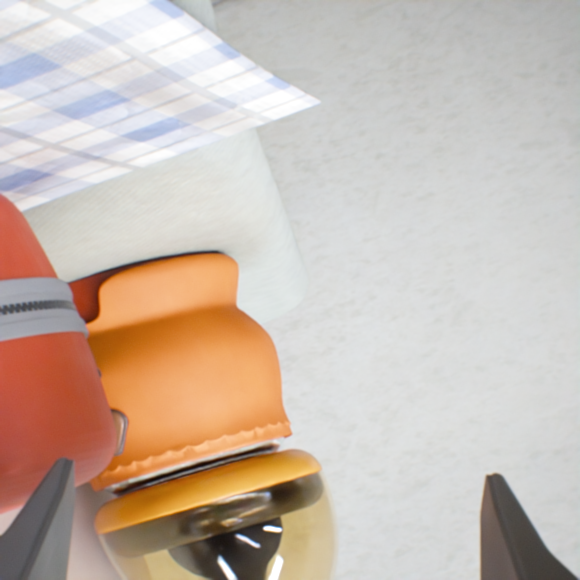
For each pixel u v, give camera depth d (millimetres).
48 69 269
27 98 283
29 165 331
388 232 884
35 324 306
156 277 492
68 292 325
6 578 244
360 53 892
